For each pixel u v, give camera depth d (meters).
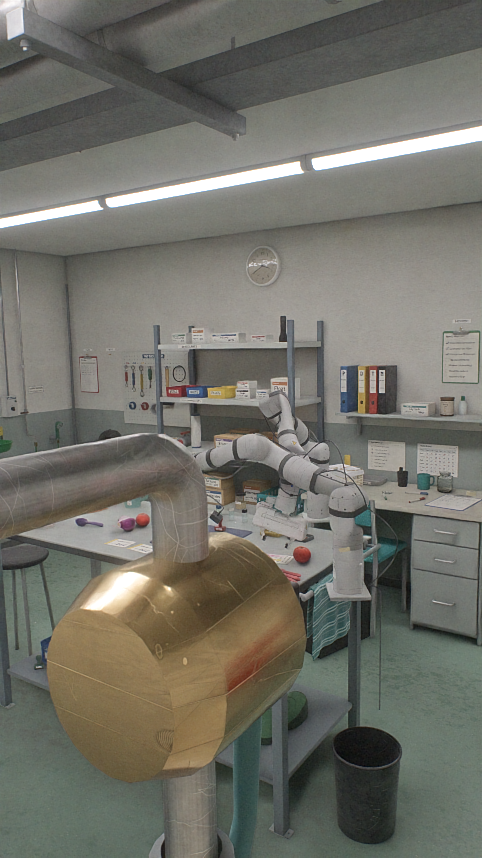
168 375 5.190
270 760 2.327
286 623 0.292
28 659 3.113
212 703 0.249
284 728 2.162
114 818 2.307
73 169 2.912
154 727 0.248
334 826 2.248
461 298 3.912
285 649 0.290
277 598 0.295
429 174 3.131
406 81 1.991
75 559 5.101
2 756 2.668
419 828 2.230
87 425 5.859
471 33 1.145
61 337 5.759
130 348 5.451
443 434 4.077
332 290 4.370
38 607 4.180
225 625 0.263
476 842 2.164
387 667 3.327
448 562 3.515
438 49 1.206
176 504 0.280
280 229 4.529
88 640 0.263
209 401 4.502
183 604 0.257
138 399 5.452
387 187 3.383
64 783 2.496
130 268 5.339
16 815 2.331
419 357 4.100
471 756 2.607
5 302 5.262
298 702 2.544
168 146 2.600
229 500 4.731
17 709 3.011
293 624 0.297
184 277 5.044
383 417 4.050
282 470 2.136
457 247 3.888
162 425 4.792
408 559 4.313
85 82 1.326
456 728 2.796
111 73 1.187
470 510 3.547
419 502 3.742
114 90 1.466
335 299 4.367
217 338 4.486
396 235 4.082
